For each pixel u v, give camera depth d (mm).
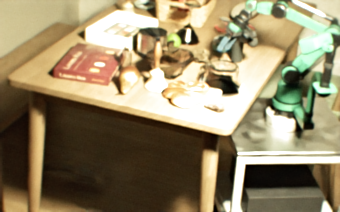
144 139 3816
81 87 2612
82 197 3322
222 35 3042
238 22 2717
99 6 4248
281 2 2690
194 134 2562
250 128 2815
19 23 3708
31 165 2818
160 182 3479
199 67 2840
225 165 3657
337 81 3497
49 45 3671
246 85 2733
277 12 2673
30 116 2735
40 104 2703
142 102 2548
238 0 3557
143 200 3340
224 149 3792
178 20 3197
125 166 3576
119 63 2756
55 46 2907
